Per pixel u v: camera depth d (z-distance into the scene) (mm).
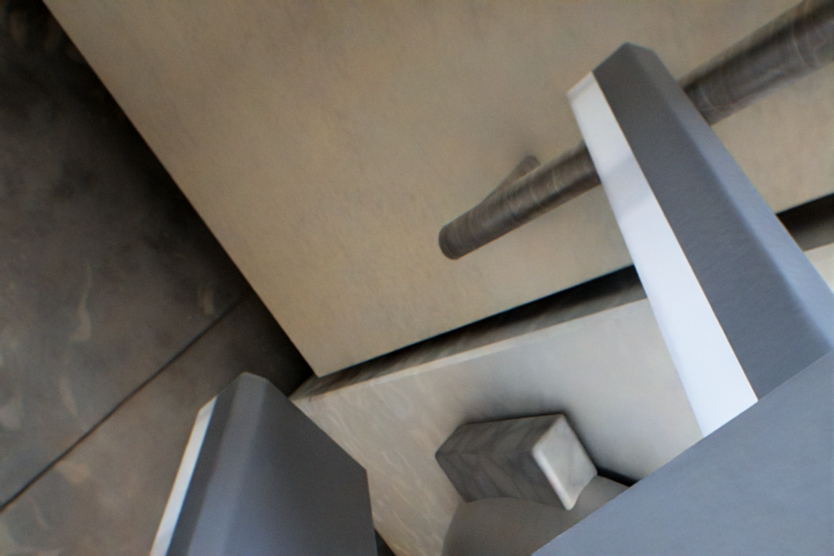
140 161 665
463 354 409
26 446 628
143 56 454
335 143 375
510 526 401
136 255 668
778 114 212
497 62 269
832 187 215
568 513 373
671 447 332
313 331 566
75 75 632
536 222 312
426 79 300
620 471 375
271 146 421
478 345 399
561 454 365
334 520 84
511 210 246
